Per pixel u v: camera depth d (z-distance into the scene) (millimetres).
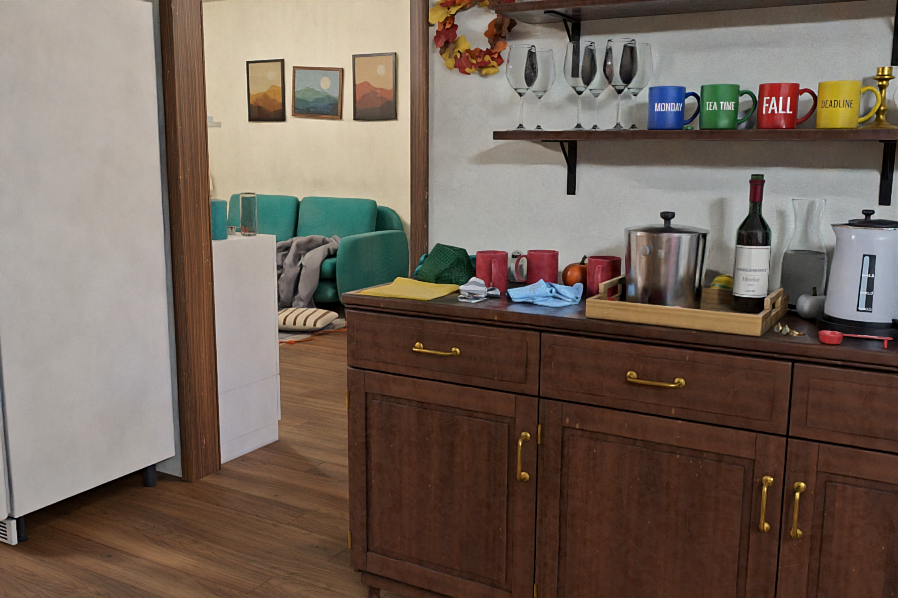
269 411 3513
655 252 1821
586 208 2236
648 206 2154
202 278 3071
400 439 2100
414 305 2018
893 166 1868
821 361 1596
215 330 3147
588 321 1807
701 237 1822
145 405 2962
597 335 1810
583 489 1873
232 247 3245
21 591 2344
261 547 2611
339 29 6719
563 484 1901
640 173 2152
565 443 1884
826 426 1600
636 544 1829
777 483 1662
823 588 1649
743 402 1669
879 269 1627
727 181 2051
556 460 1893
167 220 3009
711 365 1691
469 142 2378
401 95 6525
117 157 2772
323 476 3180
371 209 6430
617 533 1848
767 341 1632
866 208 1911
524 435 1916
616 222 2201
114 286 2806
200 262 3056
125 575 2435
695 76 2053
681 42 2057
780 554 1679
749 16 1974
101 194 2731
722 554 1739
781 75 1958
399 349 2057
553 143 2256
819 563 1649
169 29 2858
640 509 1813
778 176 1992
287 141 7134
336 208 6546
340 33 6719
